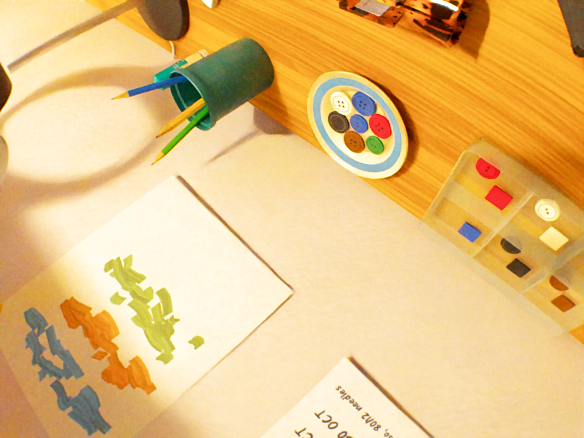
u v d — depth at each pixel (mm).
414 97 307
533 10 191
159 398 308
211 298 365
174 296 365
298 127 457
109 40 634
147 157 471
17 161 463
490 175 289
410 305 368
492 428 294
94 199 431
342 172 466
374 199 444
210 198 437
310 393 315
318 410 307
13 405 288
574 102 206
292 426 299
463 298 373
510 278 350
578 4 151
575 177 236
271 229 416
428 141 326
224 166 466
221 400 312
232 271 382
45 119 511
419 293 376
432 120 308
